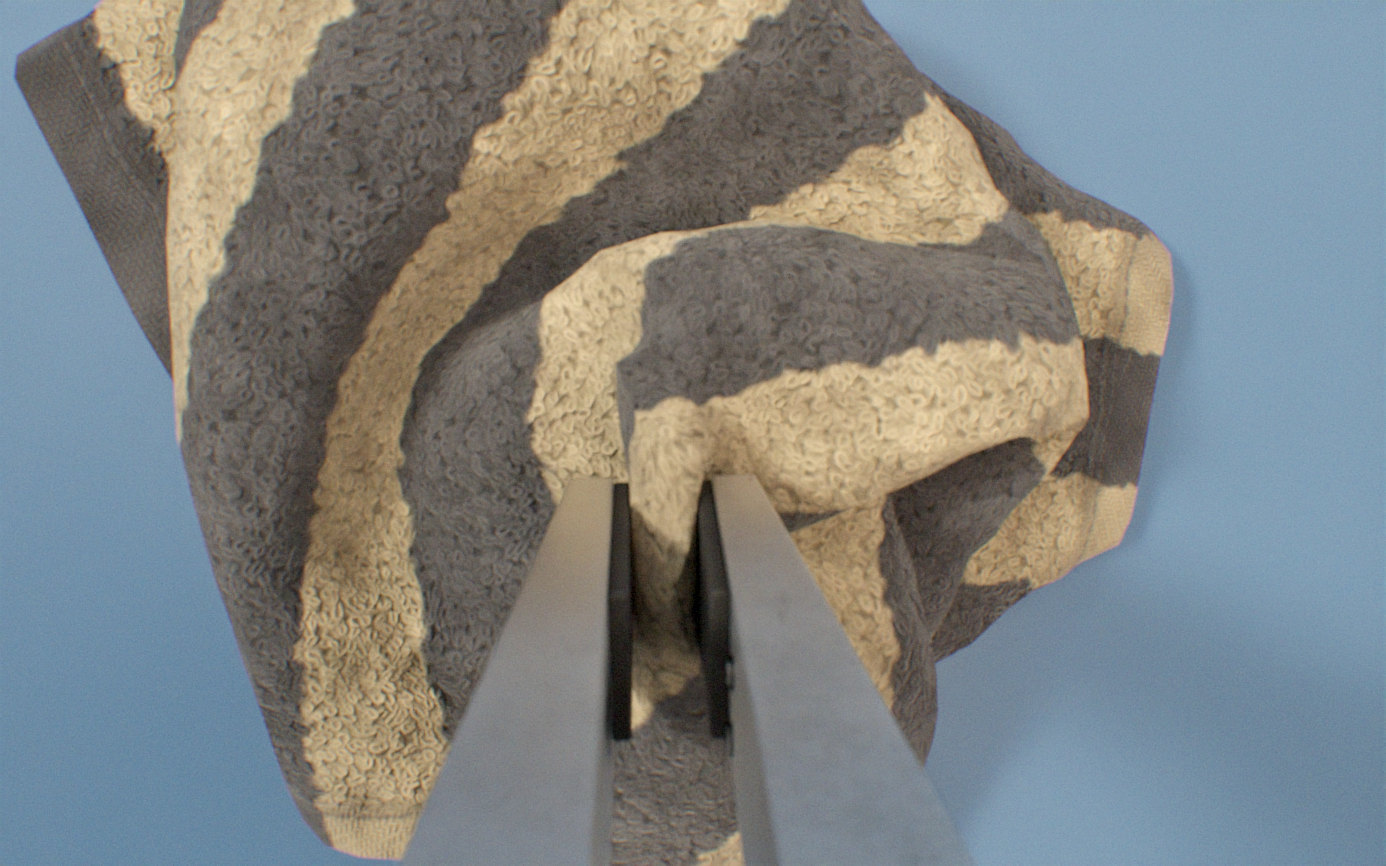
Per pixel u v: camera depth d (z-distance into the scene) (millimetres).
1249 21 202
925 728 171
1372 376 218
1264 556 218
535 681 97
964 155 158
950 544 176
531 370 156
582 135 152
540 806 80
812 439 149
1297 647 223
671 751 142
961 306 152
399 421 166
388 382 163
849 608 161
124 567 179
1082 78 197
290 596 156
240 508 151
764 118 154
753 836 93
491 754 86
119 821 184
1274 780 227
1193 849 225
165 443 178
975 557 193
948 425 148
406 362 165
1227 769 224
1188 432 211
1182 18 199
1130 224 189
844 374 147
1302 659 224
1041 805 216
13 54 165
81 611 178
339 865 192
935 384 147
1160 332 194
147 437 177
